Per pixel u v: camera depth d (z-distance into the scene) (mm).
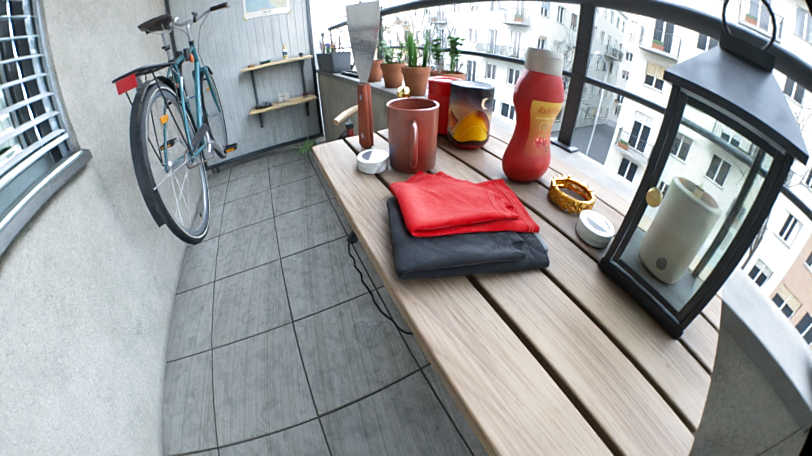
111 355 478
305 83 2203
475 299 203
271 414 703
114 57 673
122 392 460
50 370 218
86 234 499
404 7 935
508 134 513
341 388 795
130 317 650
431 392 777
